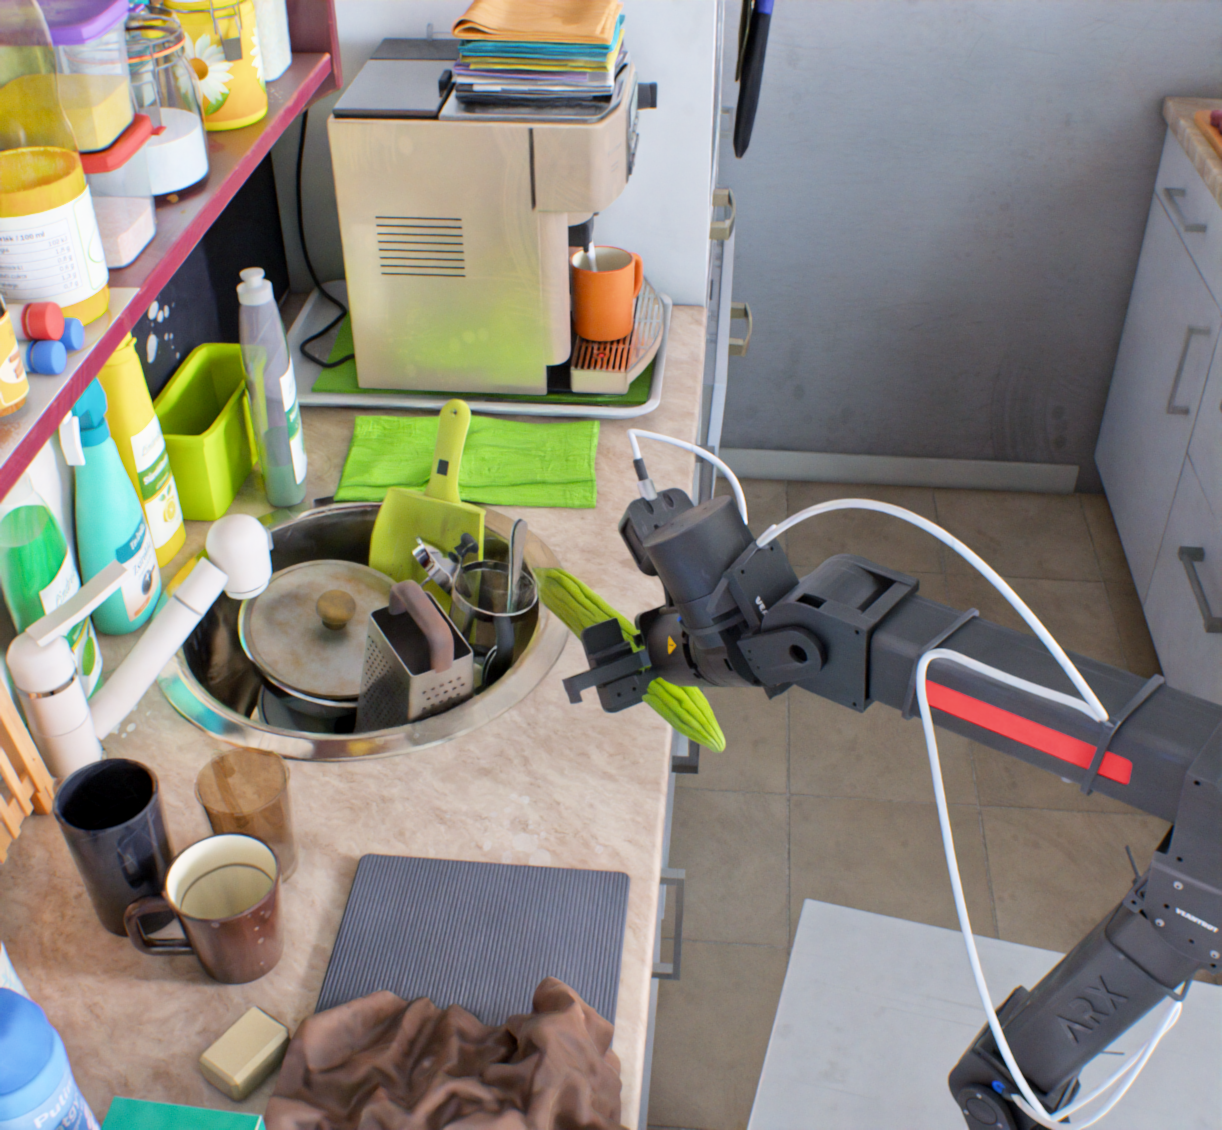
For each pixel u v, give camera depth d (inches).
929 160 109.72
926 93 106.55
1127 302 115.15
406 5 69.09
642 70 69.94
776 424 125.73
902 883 91.65
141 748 50.65
